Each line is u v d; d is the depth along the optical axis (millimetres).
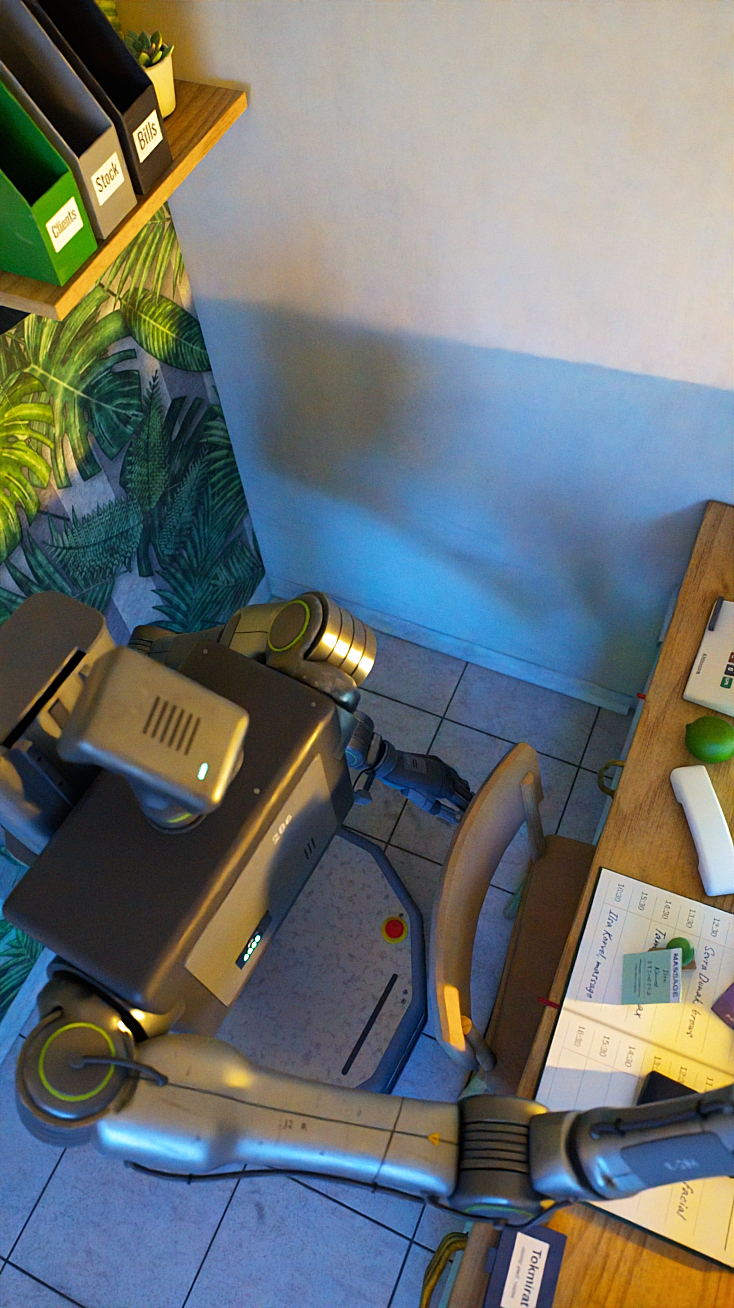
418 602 2172
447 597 2103
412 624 2255
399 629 2286
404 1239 1640
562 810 2038
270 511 2119
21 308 1060
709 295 1229
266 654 1109
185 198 1470
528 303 1361
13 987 1836
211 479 1933
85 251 1064
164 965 861
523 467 1651
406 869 1993
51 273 1037
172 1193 1701
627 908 1173
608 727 2134
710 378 1334
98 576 1654
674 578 1723
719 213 1134
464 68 1120
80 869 911
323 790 1071
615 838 1233
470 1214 880
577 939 1168
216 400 1847
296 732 974
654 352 1338
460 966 1197
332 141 1277
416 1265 1618
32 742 884
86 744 725
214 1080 872
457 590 2062
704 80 1021
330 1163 869
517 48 1076
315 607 1079
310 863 1148
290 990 1630
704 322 1264
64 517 1505
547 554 1824
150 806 883
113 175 1066
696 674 1328
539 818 1394
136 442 1630
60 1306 1621
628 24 1007
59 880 906
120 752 737
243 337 1679
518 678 2215
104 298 1422
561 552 1801
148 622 1878
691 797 1219
